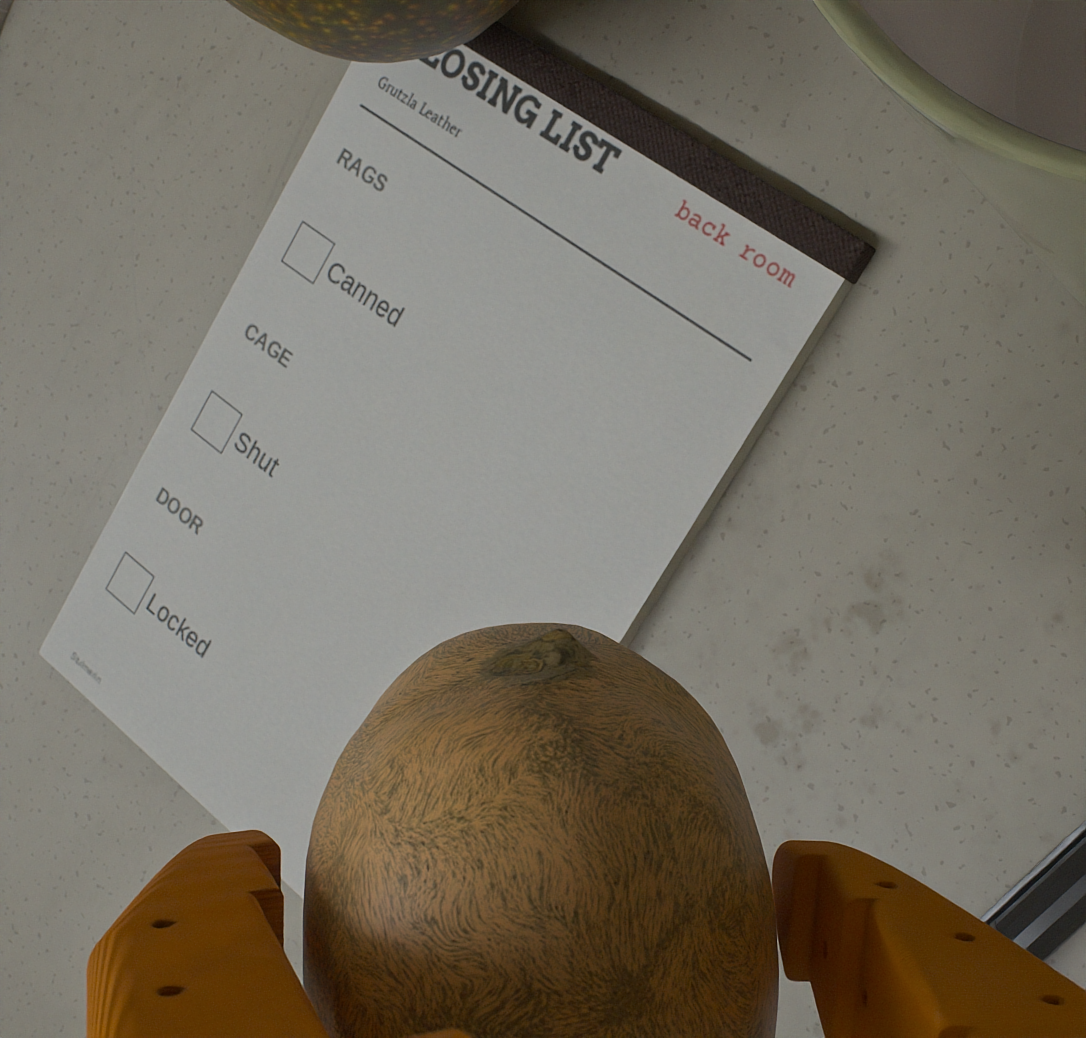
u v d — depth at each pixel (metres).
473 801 0.108
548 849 0.106
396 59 0.254
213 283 0.318
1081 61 0.246
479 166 0.287
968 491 0.254
